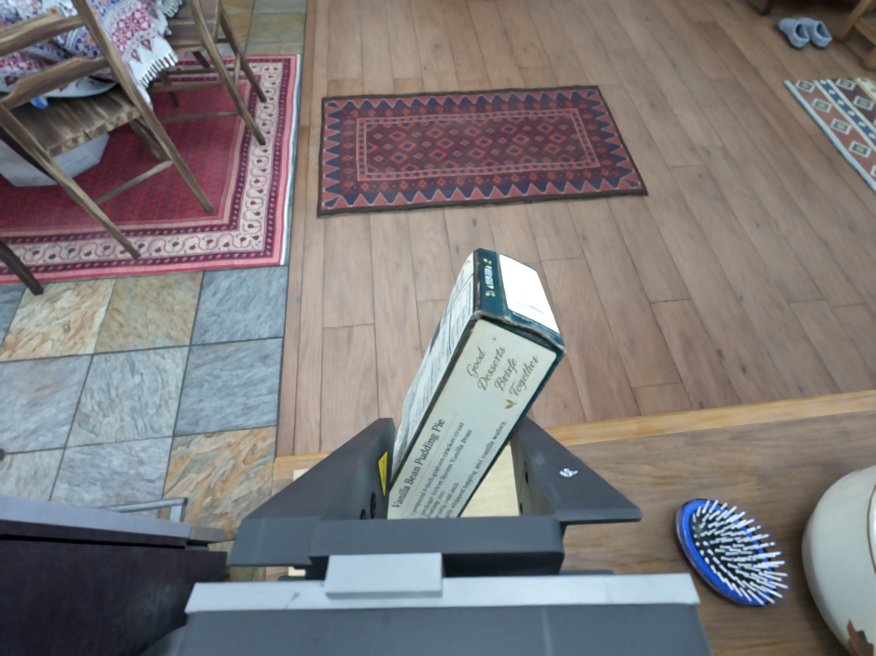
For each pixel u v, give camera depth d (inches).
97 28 45.30
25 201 68.03
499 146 78.04
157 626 30.44
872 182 76.46
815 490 15.95
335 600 3.36
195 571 36.04
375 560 3.37
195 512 47.17
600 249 67.24
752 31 101.15
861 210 73.28
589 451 16.38
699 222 70.74
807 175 77.15
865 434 17.06
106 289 60.79
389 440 7.15
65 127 50.67
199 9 57.07
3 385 53.53
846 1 109.91
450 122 80.92
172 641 22.92
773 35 100.54
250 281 62.25
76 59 46.18
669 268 65.82
